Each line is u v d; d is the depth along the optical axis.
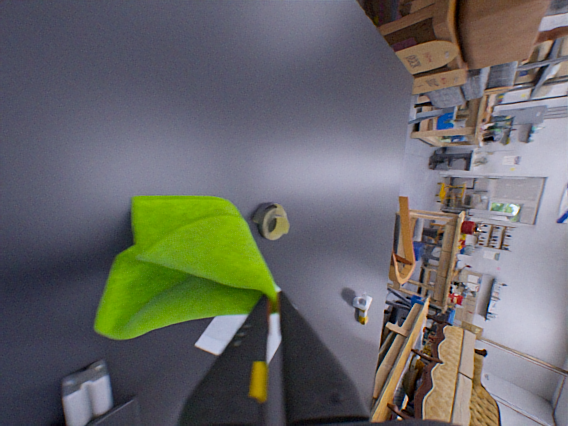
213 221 0.194
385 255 0.966
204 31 0.263
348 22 0.485
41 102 0.178
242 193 0.341
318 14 0.409
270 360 0.458
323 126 0.474
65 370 0.214
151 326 0.208
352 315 0.775
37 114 0.177
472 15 0.685
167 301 0.212
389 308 4.250
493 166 5.422
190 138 0.270
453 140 5.657
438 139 4.195
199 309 0.191
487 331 5.922
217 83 0.285
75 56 0.188
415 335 2.233
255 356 0.104
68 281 0.206
